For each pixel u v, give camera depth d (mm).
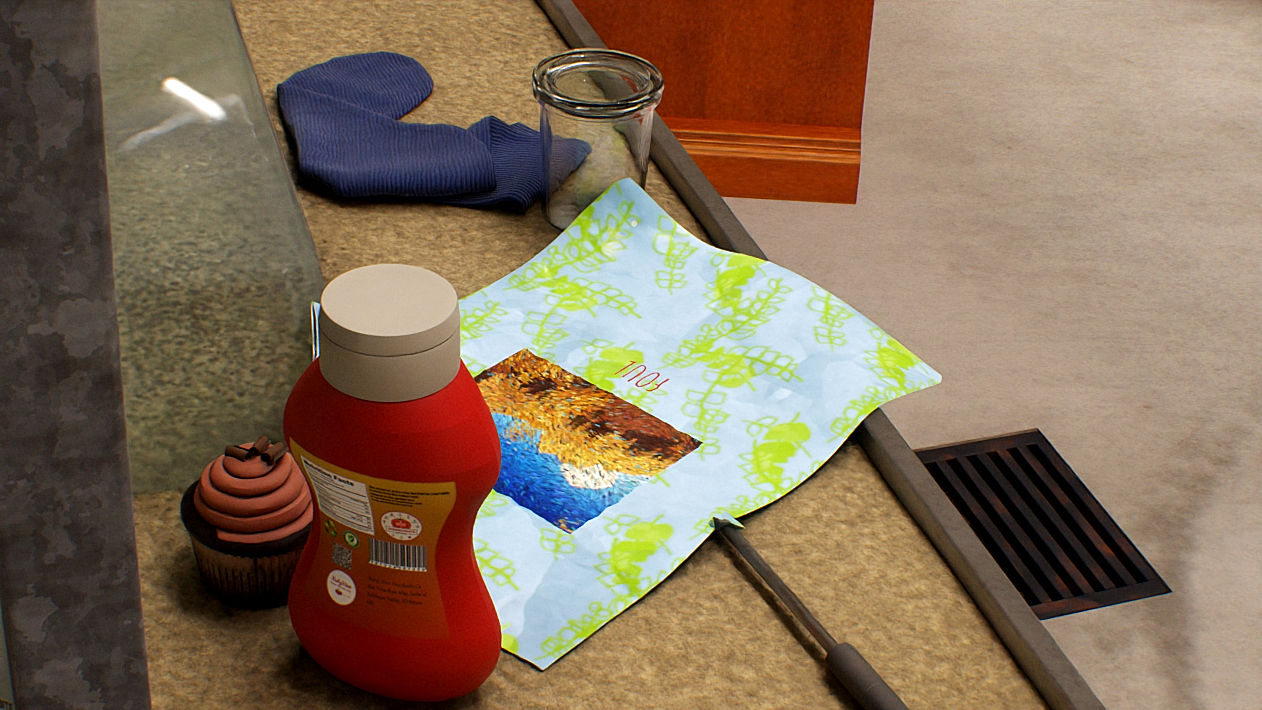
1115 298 2804
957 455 2514
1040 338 2720
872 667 993
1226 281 2852
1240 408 2614
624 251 1263
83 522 586
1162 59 3384
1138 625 2280
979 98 3242
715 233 1284
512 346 1186
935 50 3366
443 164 1311
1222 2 3575
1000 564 2598
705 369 1177
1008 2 3525
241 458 992
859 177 3030
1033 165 3082
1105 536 2415
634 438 1124
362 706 957
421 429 877
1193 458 2527
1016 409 2593
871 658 998
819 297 1215
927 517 1069
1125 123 3201
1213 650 2250
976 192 3011
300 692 962
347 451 885
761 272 1234
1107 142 3150
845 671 971
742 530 1069
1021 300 2790
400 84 1426
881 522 1080
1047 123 3188
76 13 515
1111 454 2527
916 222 2937
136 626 609
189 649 981
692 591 1032
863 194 2992
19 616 595
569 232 1265
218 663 975
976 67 3326
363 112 1371
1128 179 3063
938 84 3273
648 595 1027
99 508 586
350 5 1528
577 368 1172
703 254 1260
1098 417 2586
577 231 1265
